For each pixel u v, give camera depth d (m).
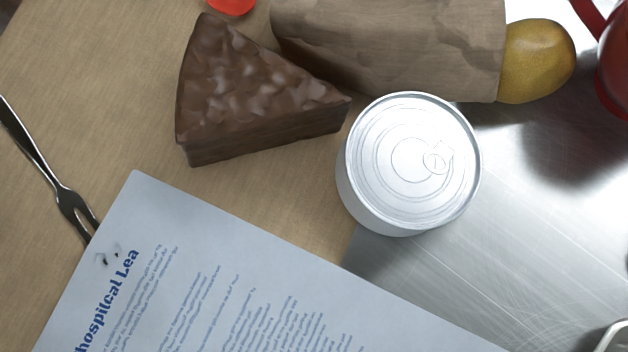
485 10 0.461
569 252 0.505
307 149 0.507
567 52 0.492
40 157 0.490
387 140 0.467
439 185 0.465
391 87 0.493
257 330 0.474
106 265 0.473
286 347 0.473
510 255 0.502
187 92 0.441
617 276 0.503
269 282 0.482
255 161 0.503
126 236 0.479
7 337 0.464
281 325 0.476
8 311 0.468
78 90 0.507
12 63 0.509
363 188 0.458
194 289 0.478
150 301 0.474
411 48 0.468
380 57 0.478
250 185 0.498
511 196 0.513
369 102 0.519
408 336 0.484
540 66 0.485
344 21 0.469
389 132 0.468
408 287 0.492
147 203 0.490
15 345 0.463
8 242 0.479
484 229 0.505
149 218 0.487
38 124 0.500
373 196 0.458
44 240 0.481
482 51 0.466
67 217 0.483
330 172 0.504
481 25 0.459
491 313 0.491
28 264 0.476
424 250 0.499
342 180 0.477
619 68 0.461
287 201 0.497
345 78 0.504
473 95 0.488
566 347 0.489
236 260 0.485
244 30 0.526
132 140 0.501
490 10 0.460
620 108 0.502
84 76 0.510
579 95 0.535
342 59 0.490
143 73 0.513
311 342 0.475
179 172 0.498
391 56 0.475
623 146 0.527
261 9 0.531
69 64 0.512
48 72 0.509
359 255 0.495
